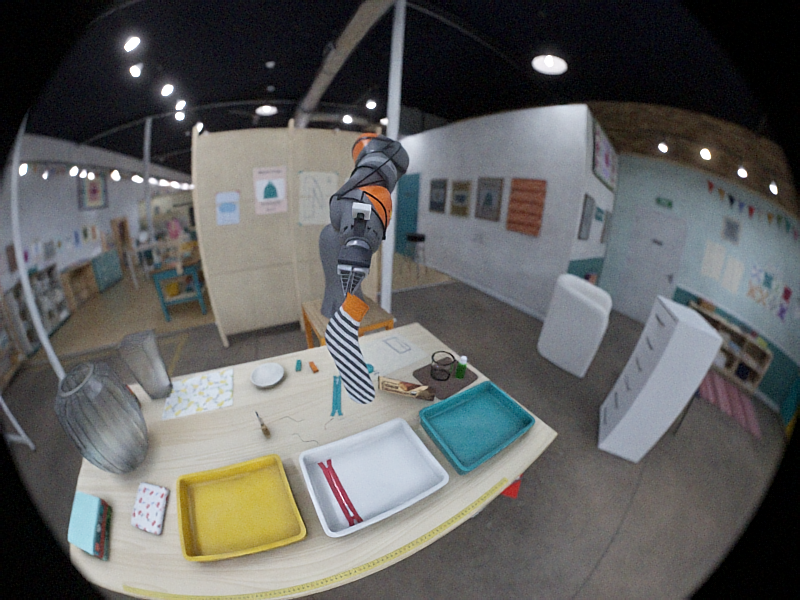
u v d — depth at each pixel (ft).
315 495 1.232
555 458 3.756
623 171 8.842
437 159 13.618
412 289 12.488
